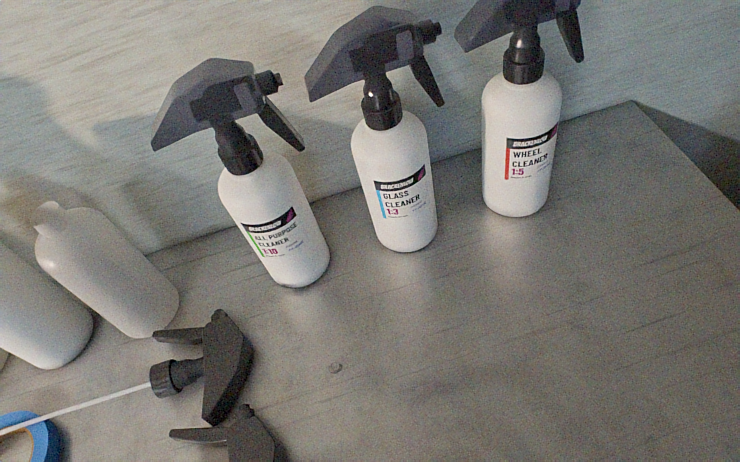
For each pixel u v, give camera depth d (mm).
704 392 395
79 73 425
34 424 475
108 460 457
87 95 443
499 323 468
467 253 523
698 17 545
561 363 434
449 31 485
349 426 435
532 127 435
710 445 372
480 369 444
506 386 431
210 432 433
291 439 438
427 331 476
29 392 520
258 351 499
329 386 462
